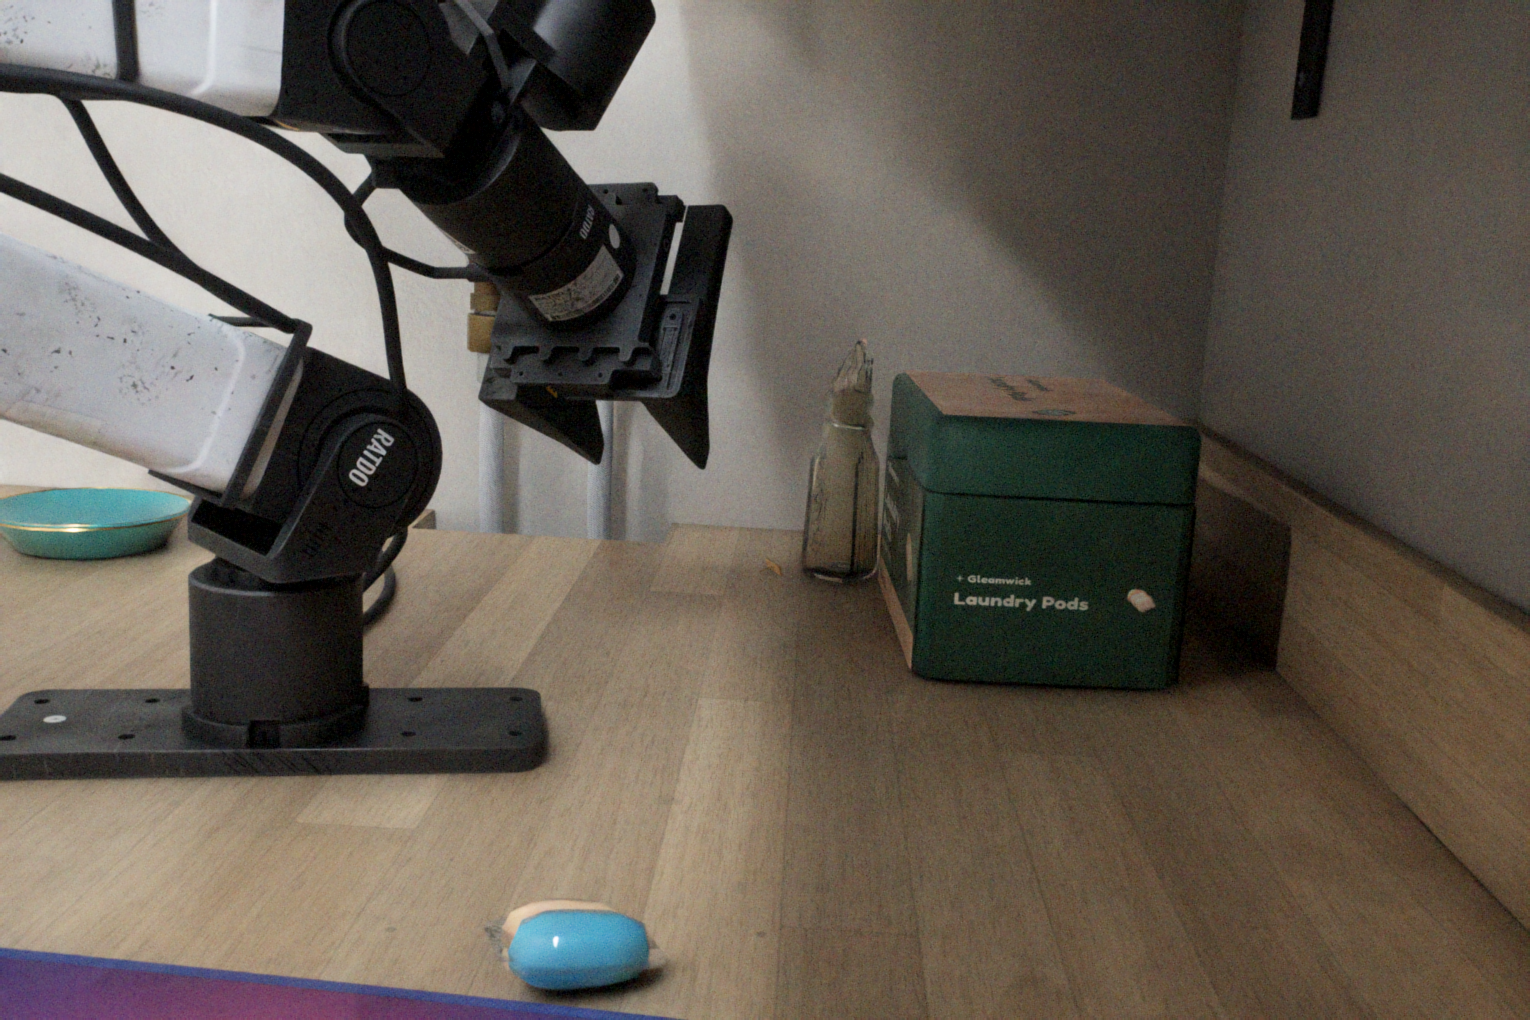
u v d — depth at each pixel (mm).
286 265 996
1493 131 585
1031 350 990
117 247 998
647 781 573
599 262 639
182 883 474
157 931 444
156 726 575
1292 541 740
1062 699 695
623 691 673
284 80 514
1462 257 605
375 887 477
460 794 552
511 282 629
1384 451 672
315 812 530
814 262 984
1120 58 952
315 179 471
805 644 759
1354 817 576
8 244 479
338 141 600
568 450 1014
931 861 517
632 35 610
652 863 504
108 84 433
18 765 545
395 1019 399
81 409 499
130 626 731
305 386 538
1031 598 699
